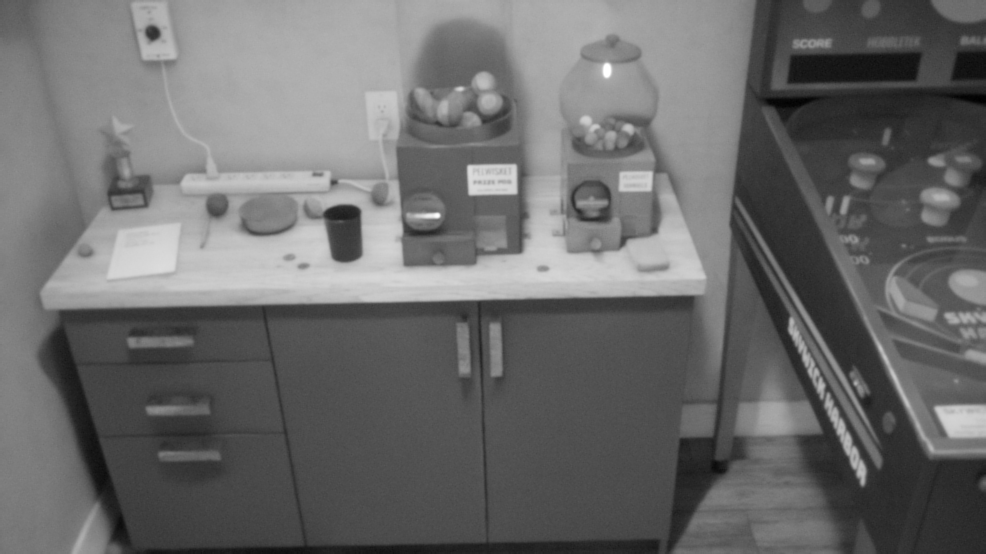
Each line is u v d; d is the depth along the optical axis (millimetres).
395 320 1865
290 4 1993
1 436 1856
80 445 2206
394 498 2112
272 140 2152
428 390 1956
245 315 1856
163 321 1862
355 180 2184
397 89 2092
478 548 2280
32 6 1989
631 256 1850
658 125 2141
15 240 1929
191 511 2128
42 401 2027
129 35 2024
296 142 2155
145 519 2140
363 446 2033
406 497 2111
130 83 2079
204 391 1952
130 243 1941
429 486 2094
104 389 1948
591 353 1911
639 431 2018
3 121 1891
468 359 1874
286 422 1997
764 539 2284
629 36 2035
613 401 1975
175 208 2083
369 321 1866
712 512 2363
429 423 2001
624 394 1966
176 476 2073
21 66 1968
